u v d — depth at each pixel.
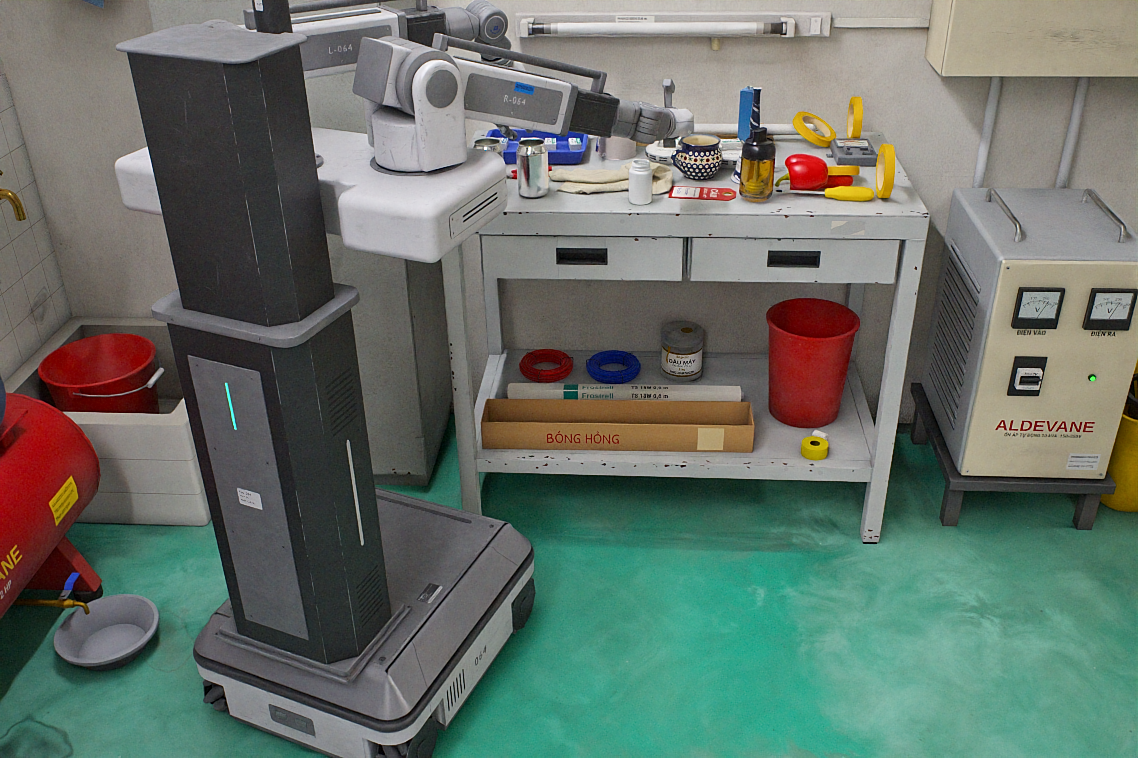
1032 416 2.459
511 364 2.940
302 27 1.780
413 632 1.991
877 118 2.638
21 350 2.809
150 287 3.006
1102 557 2.545
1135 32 2.317
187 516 2.683
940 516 2.672
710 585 2.481
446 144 1.635
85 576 2.438
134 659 2.306
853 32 2.541
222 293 1.602
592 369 2.851
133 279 2.997
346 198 1.586
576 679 2.237
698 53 2.589
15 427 2.269
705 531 2.652
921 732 2.103
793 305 2.673
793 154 2.274
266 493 1.740
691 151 2.334
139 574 2.545
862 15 2.521
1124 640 2.309
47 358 2.804
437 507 2.318
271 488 1.729
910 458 2.909
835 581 2.486
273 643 1.934
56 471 2.283
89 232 2.934
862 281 2.264
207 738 2.117
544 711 2.163
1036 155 2.657
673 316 2.942
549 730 2.121
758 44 2.569
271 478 1.717
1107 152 2.641
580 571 2.530
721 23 2.482
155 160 1.533
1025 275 2.290
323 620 1.849
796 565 2.537
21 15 2.652
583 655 2.295
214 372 1.655
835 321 2.662
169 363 3.055
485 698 2.196
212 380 1.666
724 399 2.693
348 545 1.811
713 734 2.106
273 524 1.770
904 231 2.196
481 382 3.088
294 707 1.985
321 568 1.797
